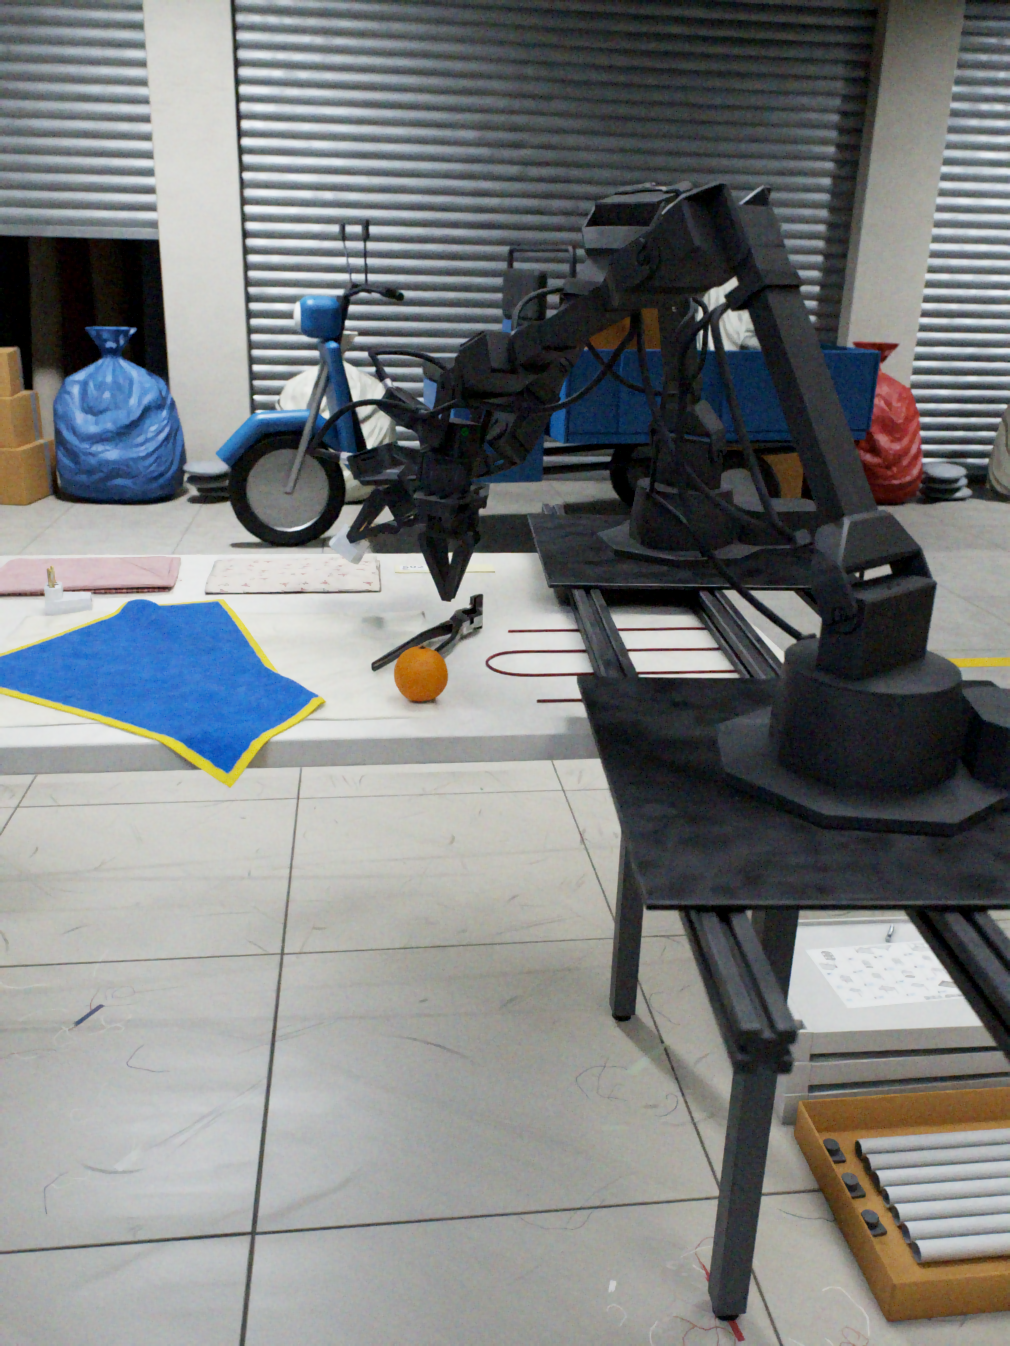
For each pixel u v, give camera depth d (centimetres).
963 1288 130.3
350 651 116.8
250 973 190.9
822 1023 159.8
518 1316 130.2
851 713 76.8
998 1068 162.4
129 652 114.2
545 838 238.4
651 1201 146.8
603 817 248.2
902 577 81.6
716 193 81.0
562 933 204.9
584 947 200.8
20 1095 162.1
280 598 134.4
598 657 109.1
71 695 102.8
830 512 79.4
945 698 77.1
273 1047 173.6
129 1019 178.7
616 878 223.7
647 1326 129.4
